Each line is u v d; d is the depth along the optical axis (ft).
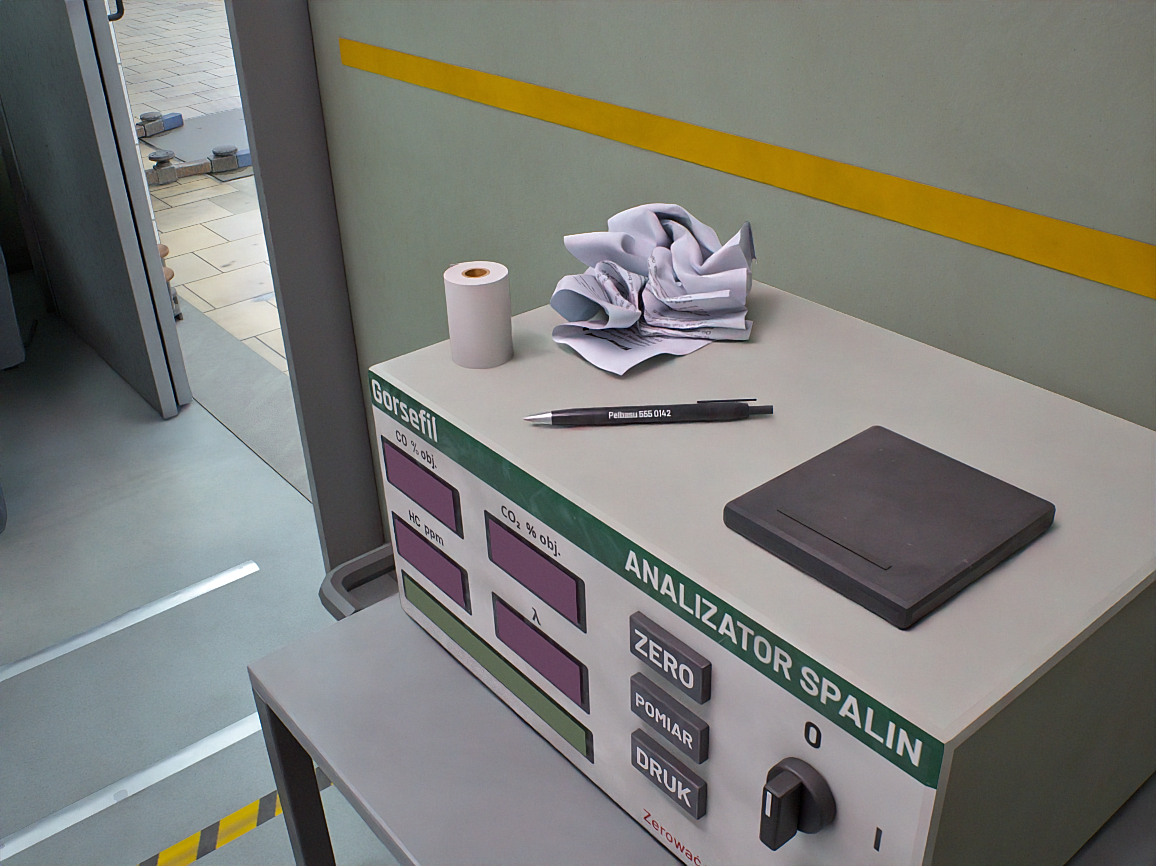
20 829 5.632
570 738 2.176
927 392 2.161
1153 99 2.571
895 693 1.449
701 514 1.826
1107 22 2.592
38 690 6.548
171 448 9.015
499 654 2.311
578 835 2.111
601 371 2.288
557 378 2.268
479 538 2.197
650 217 2.442
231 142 17.189
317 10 5.607
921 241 3.232
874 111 3.204
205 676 6.618
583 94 4.201
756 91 3.528
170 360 9.355
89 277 9.818
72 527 8.059
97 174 8.505
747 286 2.554
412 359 2.370
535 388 2.233
